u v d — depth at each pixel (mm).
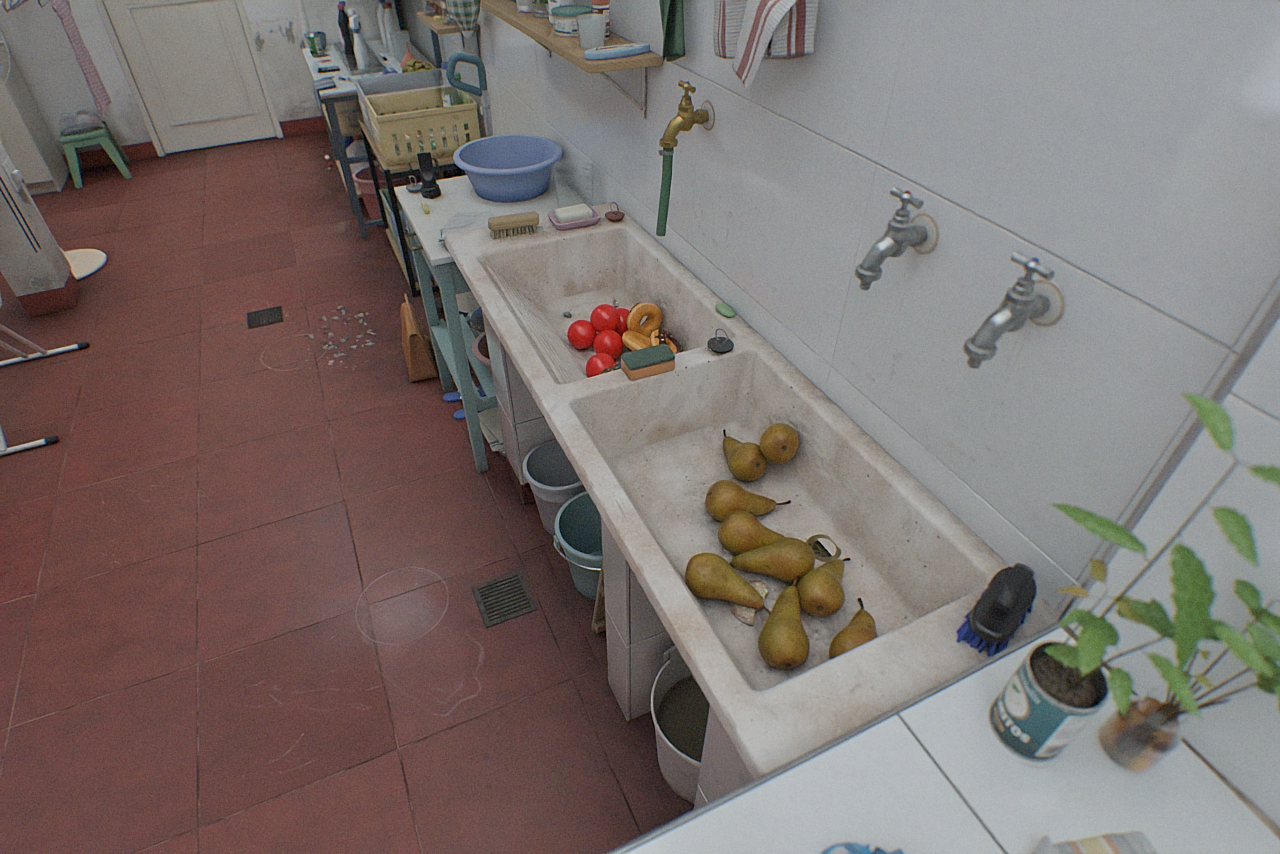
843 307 1160
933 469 1070
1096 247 738
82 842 1486
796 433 1282
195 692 1760
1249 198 597
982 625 853
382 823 1529
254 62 4625
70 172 4522
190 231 3806
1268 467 461
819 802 683
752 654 1081
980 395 945
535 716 1720
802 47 1006
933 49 854
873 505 1155
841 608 1144
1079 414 814
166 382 2757
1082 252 755
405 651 1855
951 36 825
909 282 1007
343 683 1784
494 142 2220
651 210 1730
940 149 889
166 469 2380
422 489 2310
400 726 1699
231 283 3360
